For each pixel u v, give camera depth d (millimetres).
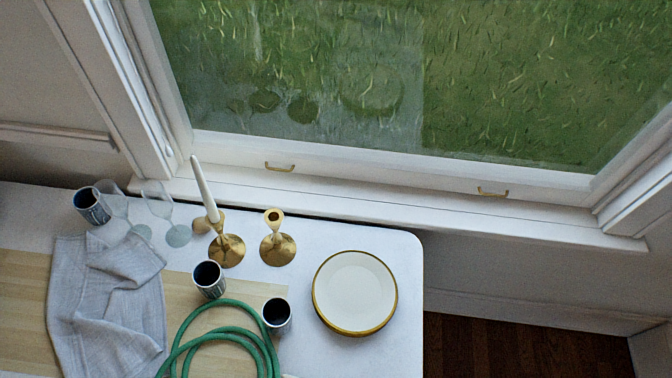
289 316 906
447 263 1393
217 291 975
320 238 1099
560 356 1683
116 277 1034
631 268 1265
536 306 1585
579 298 1499
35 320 982
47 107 965
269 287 1032
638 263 1234
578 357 1682
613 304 1507
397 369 948
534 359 1675
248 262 1063
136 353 944
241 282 1037
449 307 1702
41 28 773
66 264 1045
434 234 1239
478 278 1463
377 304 987
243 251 1072
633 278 1318
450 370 1648
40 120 1010
